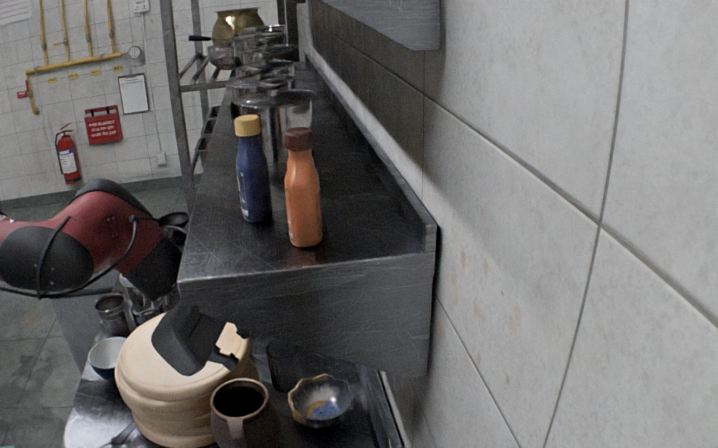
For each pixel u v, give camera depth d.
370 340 0.550
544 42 0.271
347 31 0.896
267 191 0.564
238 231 0.557
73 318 1.834
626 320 0.227
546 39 0.268
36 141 3.904
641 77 0.196
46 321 2.618
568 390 0.286
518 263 0.343
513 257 0.350
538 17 0.272
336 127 0.909
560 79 0.261
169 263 0.658
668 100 0.182
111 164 4.153
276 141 0.664
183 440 0.882
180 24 3.772
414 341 0.562
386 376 0.893
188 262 0.499
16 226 0.504
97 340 1.174
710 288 0.170
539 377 0.324
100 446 0.864
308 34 1.623
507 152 0.340
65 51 3.642
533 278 0.323
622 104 0.213
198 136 4.215
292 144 0.482
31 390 2.114
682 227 0.184
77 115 3.899
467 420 0.478
